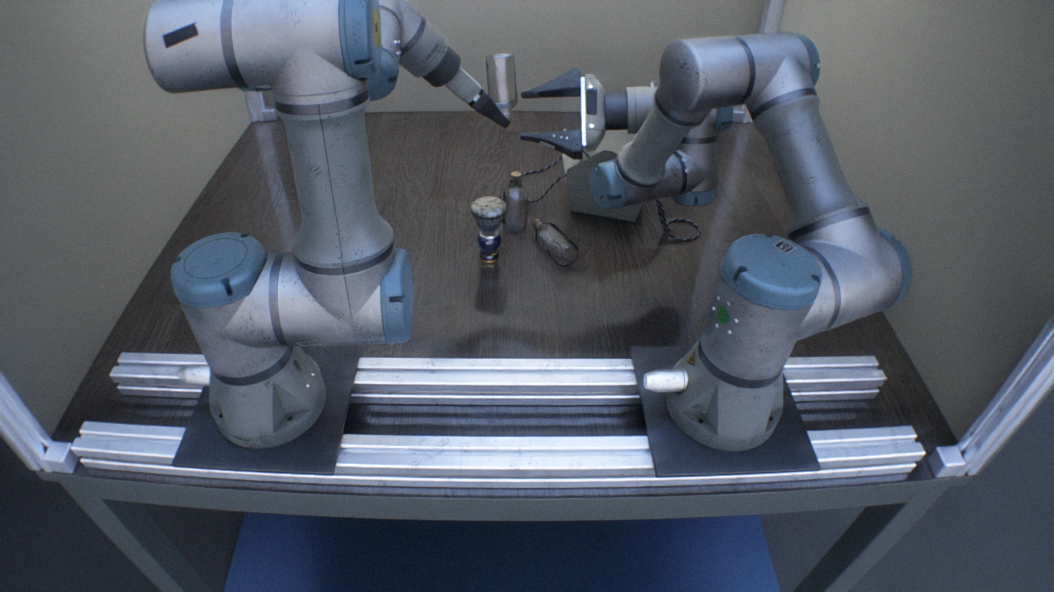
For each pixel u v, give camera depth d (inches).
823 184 22.86
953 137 26.60
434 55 28.09
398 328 21.33
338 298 20.41
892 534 29.31
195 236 38.80
